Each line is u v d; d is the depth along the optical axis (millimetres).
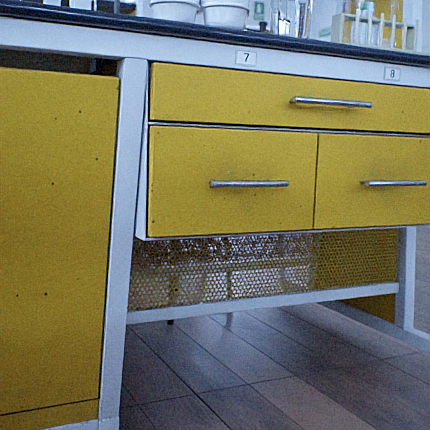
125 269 993
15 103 826
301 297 1530
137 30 860
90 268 967
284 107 1008
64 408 1042
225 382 1465
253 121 984
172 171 929
